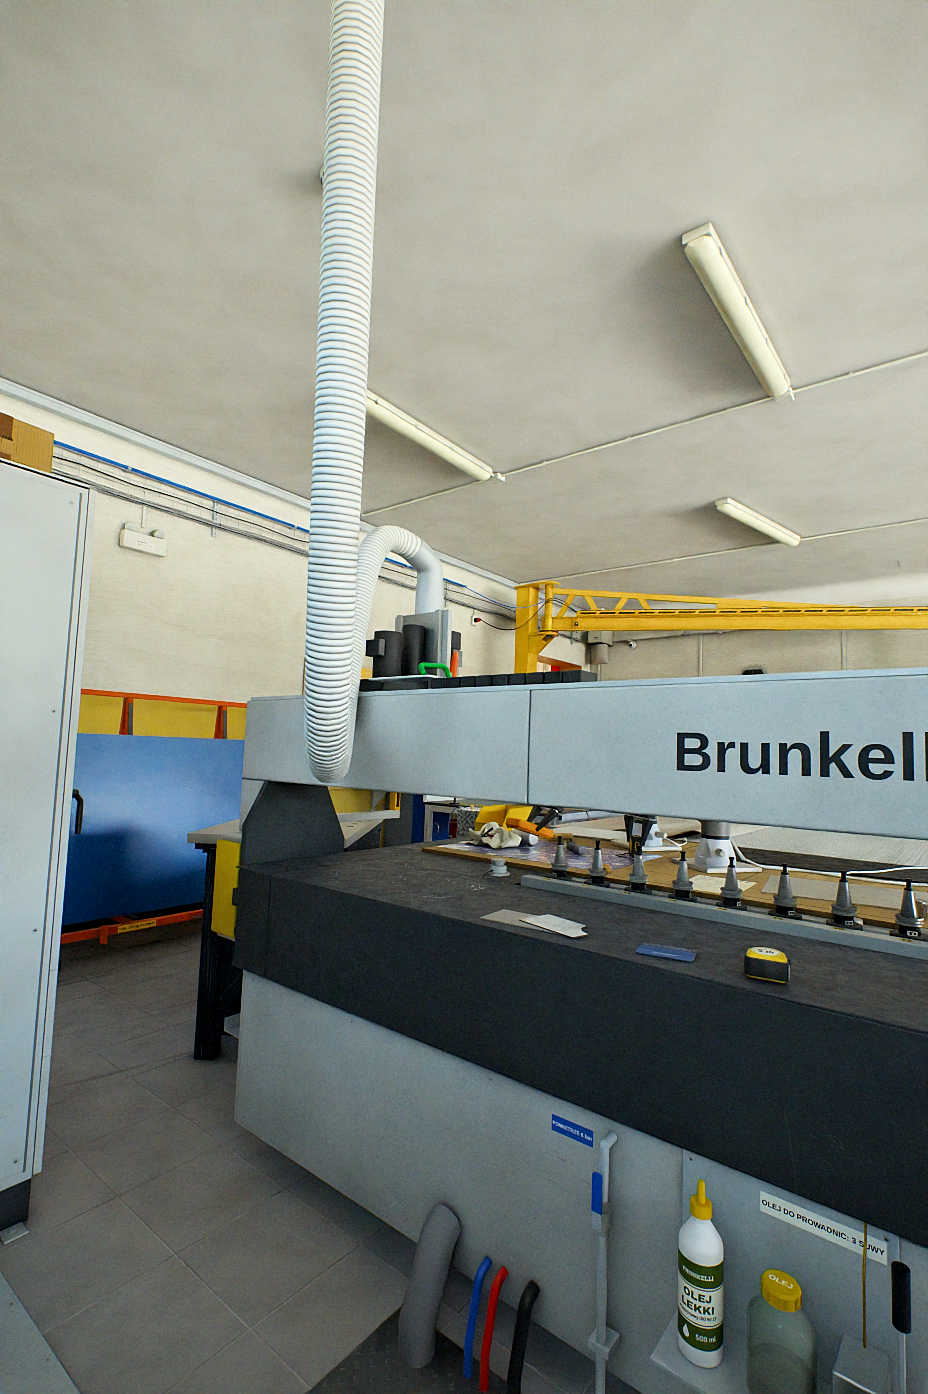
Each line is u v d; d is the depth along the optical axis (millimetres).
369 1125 1563
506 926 1378
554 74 1953
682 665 8475
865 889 1837
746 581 7371
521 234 2558
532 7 1780
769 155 2190
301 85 2011
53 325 3222
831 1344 958
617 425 4005
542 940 1290
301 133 2168
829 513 5292
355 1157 1583
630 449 4311
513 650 7791
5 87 2048
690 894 1612
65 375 3662
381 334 3204
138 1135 2009
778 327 3053
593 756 1398
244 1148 1963
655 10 1777
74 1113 2115
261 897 1863
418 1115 1474
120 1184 1785
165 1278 1477
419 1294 1308
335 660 1228
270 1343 1325
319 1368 1276
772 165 2226
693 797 1260
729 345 3198
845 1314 950
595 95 2011
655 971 1146
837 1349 953
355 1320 1385
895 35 1818
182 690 4564
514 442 4269
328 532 1168
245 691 4953
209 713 4719
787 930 1396
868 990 1061
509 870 2040
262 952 1839
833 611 6262
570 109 2057
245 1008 1903
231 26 1852
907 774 1051
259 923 1858
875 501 5021
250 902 1893
